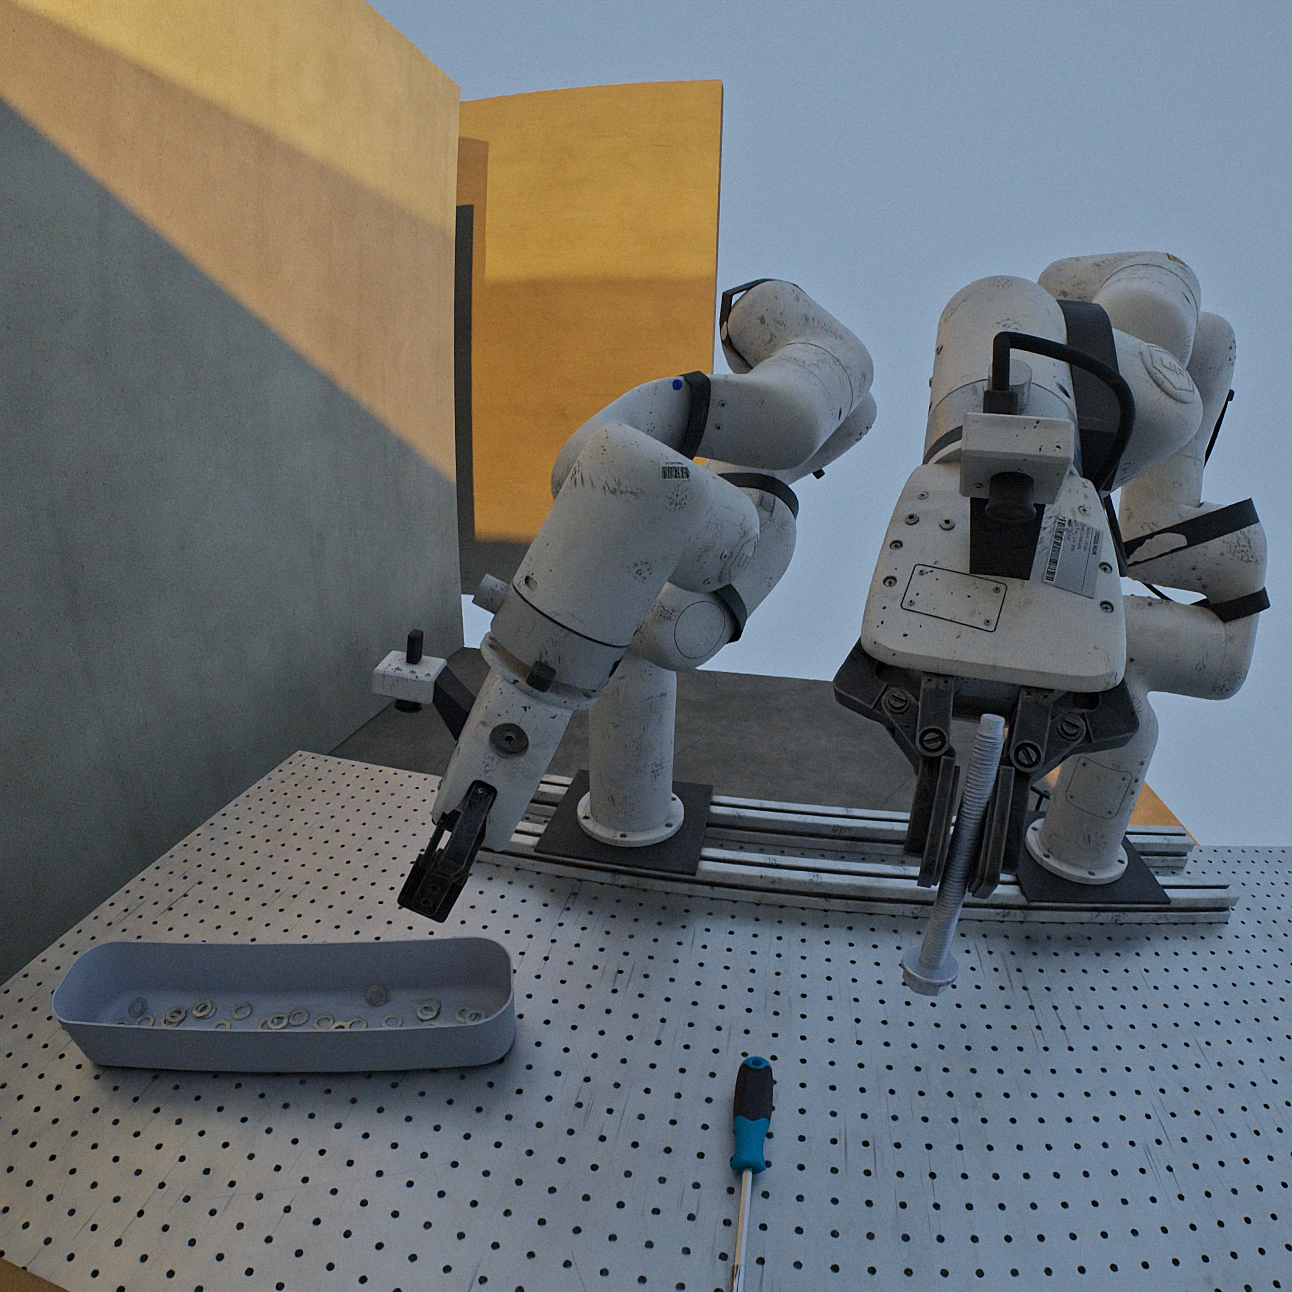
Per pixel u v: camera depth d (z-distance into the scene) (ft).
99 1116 1.188
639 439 1.045
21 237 3.066
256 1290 0.917
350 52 5.796
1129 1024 1.627
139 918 1.878
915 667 0.760
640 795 2.316
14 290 3.124
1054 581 0.729
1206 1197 1.076
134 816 4.646
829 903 2.210
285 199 5.518
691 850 2.319
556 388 12.492
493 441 13.036
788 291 1.747
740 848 2.593
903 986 1.871
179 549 5.041
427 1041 1.462
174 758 5.114
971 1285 1.003
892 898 2.190
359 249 6.901
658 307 11.693
